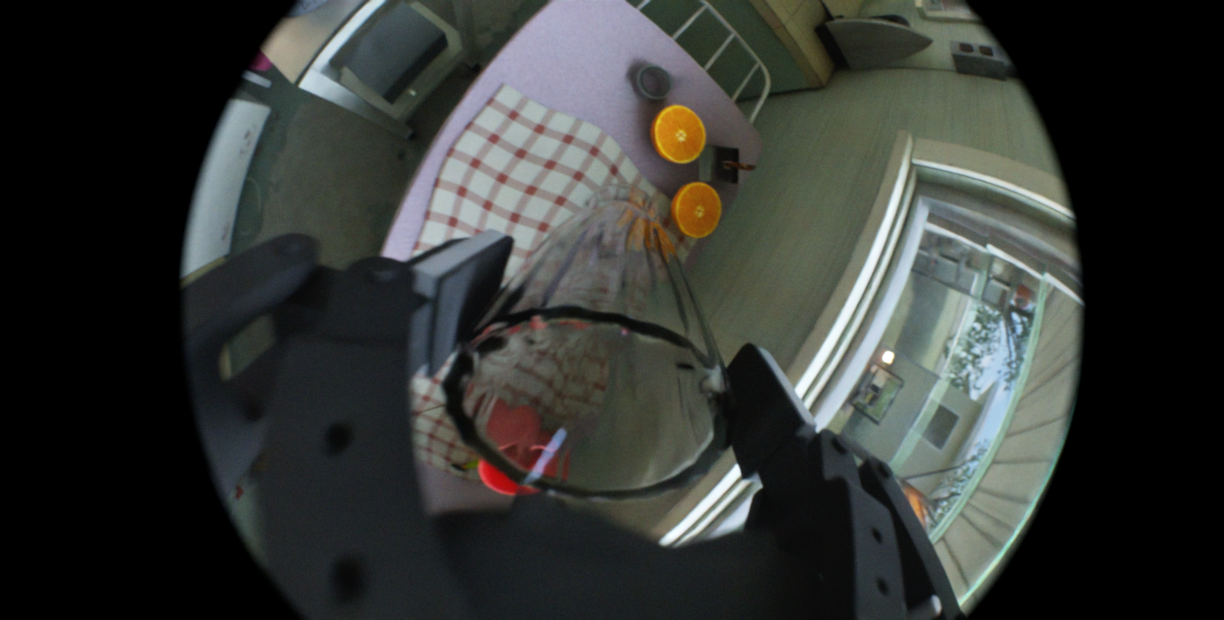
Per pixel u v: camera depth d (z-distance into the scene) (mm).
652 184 354
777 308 354
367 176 757
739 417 77
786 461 56
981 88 126
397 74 477
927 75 217
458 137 245
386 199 829
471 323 65
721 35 433
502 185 286
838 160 348
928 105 221
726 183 400
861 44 281
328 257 773
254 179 429
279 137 447
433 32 464
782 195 417
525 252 325
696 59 552
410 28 421
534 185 301
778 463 58
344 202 741
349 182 725
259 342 638
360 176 741
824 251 327
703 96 333
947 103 190
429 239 272
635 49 276
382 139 732
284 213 591
